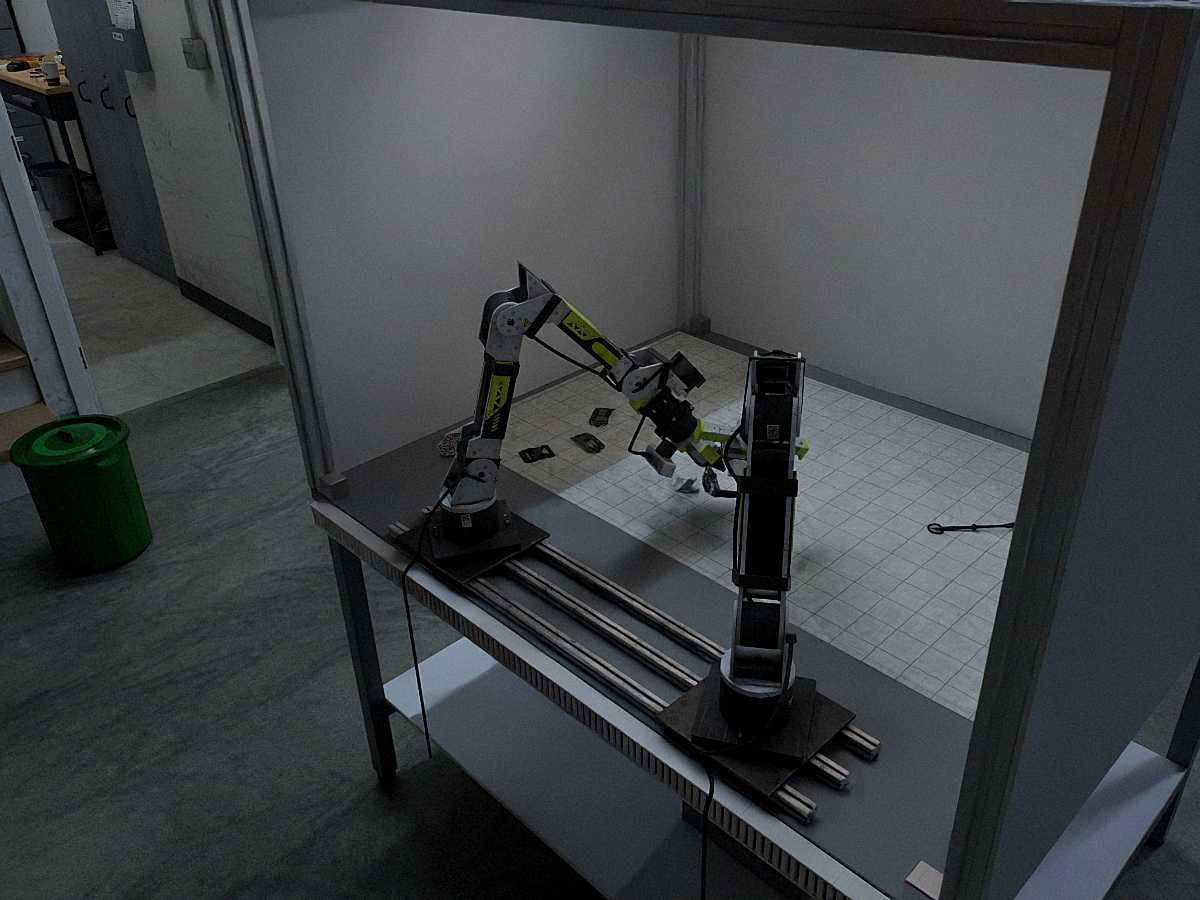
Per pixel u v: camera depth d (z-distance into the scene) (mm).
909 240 2002
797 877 1166
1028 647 850
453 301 1986
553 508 1801
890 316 2098
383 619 2753
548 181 2056
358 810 2185
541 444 2007
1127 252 677
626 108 2142
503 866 2049
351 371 1871
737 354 2361
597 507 1798
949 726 1314
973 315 1960
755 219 2262
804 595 1560
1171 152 642
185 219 4646
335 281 1784
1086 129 1690
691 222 2358
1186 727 1901
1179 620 1239
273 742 2368
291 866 2066
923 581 1583
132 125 4773
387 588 2875
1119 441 785
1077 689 973
